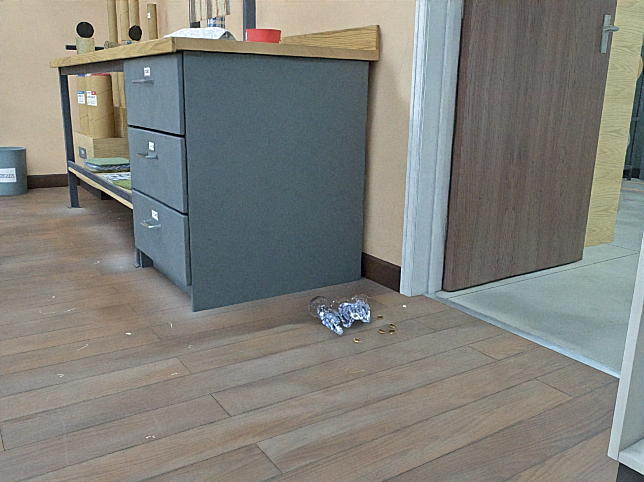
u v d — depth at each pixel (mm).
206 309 2038
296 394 1483
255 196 2046
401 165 2174
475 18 2018
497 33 2094
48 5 4183
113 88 4281
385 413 1403
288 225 2147
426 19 1966
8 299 2102
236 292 2089
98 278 2352
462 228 2217
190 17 2512
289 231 2155
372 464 1210
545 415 1409
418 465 1210
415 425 1355
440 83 2055
